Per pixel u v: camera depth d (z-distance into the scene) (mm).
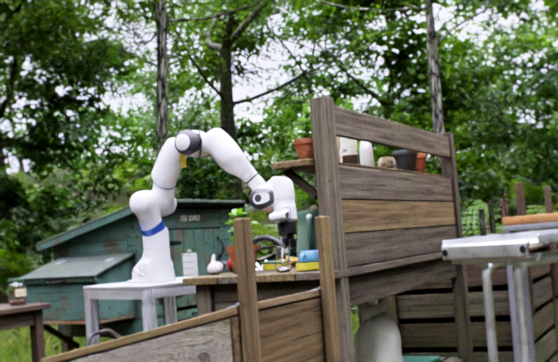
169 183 3225
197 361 1752
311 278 2420
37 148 21134
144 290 2950
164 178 3210
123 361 1858
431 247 3273
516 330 3202
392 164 3205
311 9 19679
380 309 3316
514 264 2010
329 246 2081
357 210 2616
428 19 17678
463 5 30182
